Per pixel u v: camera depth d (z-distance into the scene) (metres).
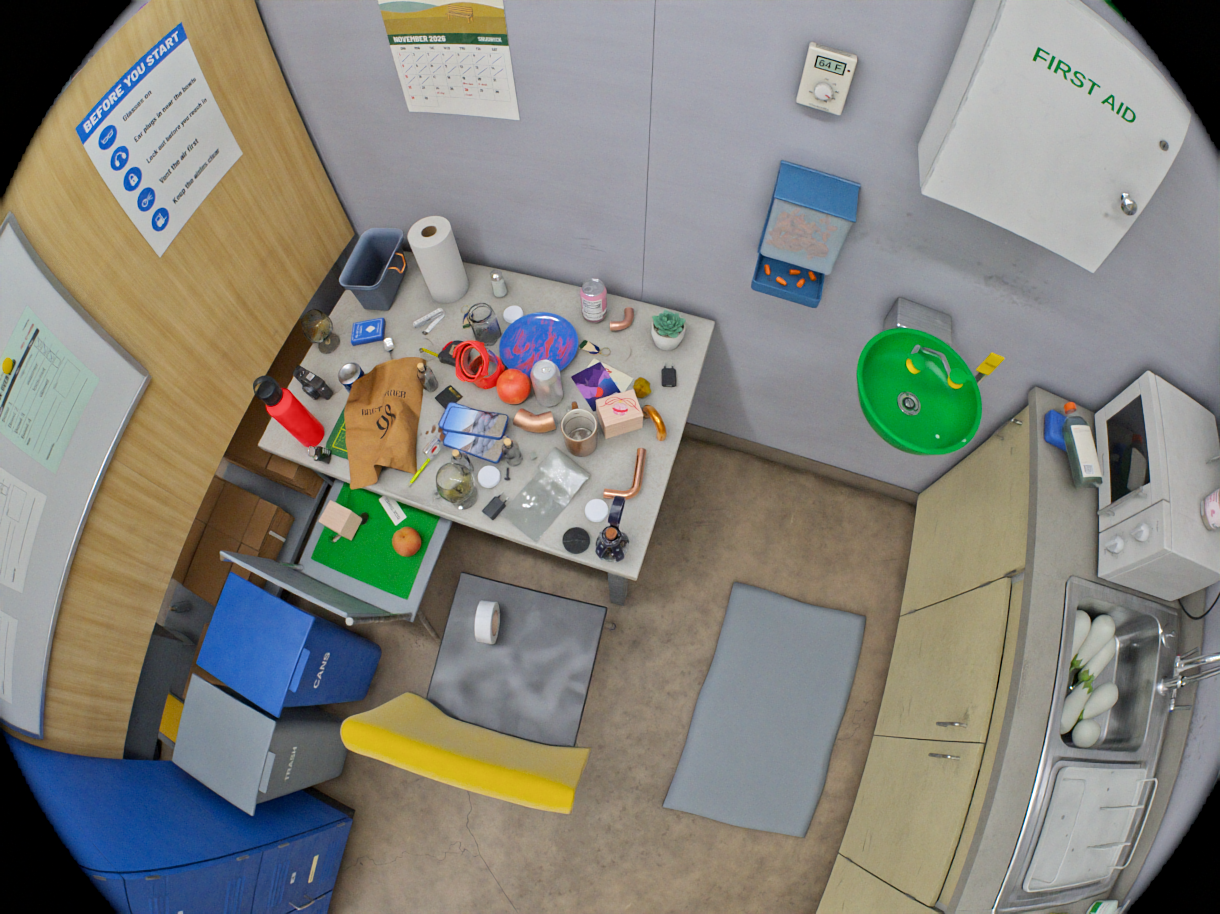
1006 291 1.060
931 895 0.959
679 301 1.508
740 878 1.606
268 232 1.238
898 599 1.961
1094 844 0.812
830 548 2.037
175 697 1.594
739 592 1.967
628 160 1.122
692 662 1.893
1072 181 0.633
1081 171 0.608
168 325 1.016
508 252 1.525
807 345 1.496
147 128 0.732
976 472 1.565
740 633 1.914
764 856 1.634
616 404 1.343
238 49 0.856
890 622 1.931
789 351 1.546
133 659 1.069
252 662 1.285
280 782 1.295
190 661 1.663
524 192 1.294
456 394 1.424
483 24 0.873
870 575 1.997
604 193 1.230
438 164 1.268
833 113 0.842
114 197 0.733
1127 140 0.506
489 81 1.004
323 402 1.424
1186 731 0.802
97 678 0.931
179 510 1.194
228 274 1.155
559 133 1.100
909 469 1.886
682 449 2.180
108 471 0.934
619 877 1.614
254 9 0.822
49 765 0.627
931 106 0.770
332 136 1.236
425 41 0.928
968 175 0.726
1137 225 0.735
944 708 1.316
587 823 1.687
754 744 1.776
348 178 1.382
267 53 0.947
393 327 1.509
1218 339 0.794
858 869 1.360
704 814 1.685
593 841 1.663
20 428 0.639
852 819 1.562
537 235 1.428
